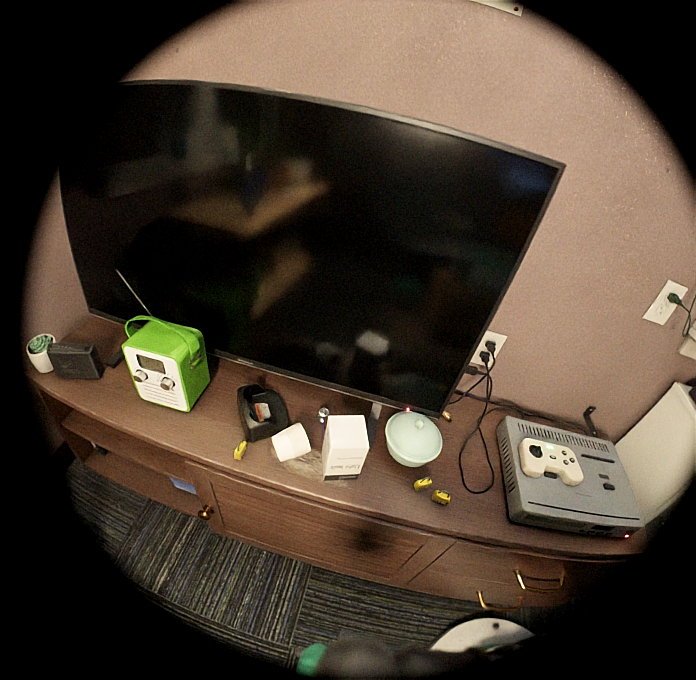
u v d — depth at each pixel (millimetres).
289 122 428
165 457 754
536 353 835
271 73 574
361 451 555
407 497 609
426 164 431
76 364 614
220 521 750
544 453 657
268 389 737
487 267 499
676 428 737
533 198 429
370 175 452
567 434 756
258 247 549
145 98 428
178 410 651
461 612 870
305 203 492
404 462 628
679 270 636
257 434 624
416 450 611
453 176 434
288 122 428
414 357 627
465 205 453
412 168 437
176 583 770
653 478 761
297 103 412
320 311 604
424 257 508
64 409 742
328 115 415
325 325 621
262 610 779
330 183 468
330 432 558
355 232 505
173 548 848
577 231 645
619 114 503
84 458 843
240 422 666
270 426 631
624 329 748
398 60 532
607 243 644
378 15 492
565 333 786
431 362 626
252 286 599
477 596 773
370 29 508
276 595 822
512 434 722
